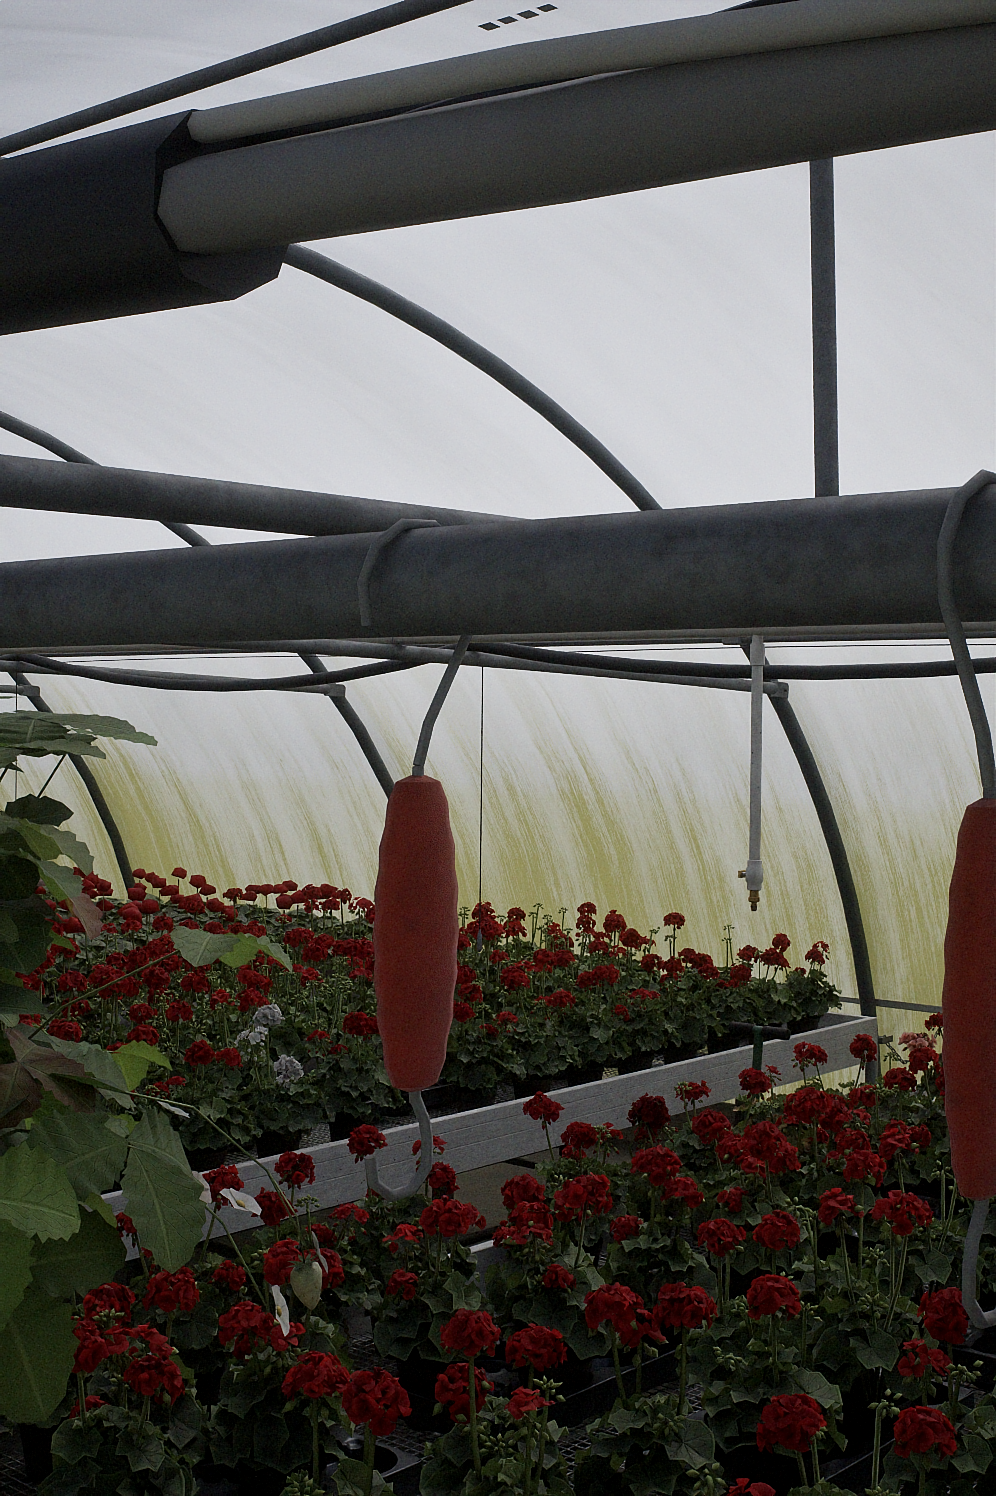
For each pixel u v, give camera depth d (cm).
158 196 48.9
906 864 685.0
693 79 37.9
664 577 49.1
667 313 489.7
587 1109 496.2
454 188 42.7
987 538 43.0
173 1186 70.5
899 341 476.1
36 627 67.8
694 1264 298.3
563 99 40.2
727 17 36.8
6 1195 63.4
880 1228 335.5
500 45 340.6
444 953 57.1
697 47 37.4
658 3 320.5
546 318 509.3
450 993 57.6
